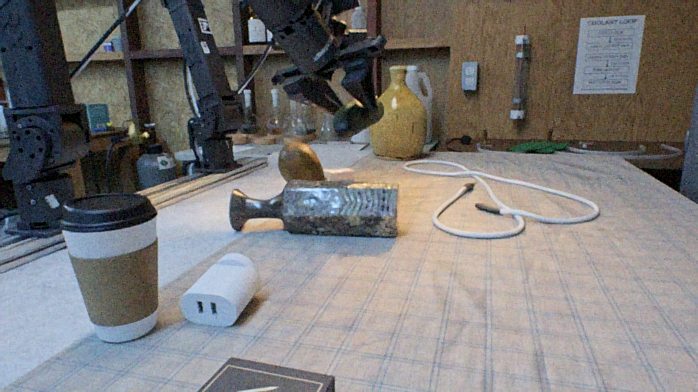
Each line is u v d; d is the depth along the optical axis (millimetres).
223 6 2149
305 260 517
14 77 519
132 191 2338
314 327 377
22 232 557
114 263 333
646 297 416
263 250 550
